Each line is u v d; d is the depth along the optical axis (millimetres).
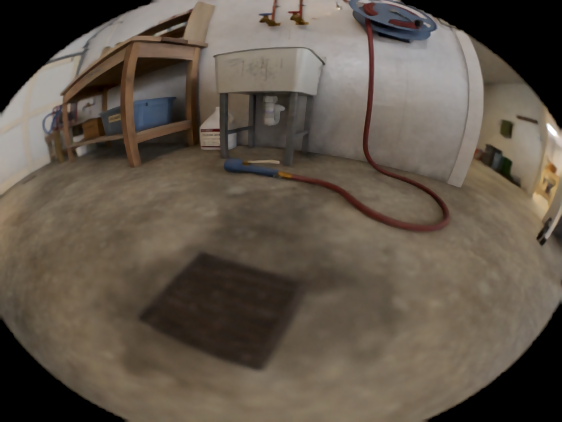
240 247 389
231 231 430
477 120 507
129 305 242
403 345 196
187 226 437
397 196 619
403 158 850
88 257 315
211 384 145
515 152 1492
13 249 237
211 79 836
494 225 492
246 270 340
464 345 153
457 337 177
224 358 191
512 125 1291
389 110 710
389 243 411
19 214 407
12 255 216
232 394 132
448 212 512
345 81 677
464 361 116
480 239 419
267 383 156
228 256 366
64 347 103
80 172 809
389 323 239
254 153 943
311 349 210
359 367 173
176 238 399
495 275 286
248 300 287
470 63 243
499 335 126
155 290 281
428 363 148
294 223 464
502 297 218
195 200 537
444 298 265
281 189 609
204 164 795
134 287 277
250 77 546
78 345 128
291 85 538
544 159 722
